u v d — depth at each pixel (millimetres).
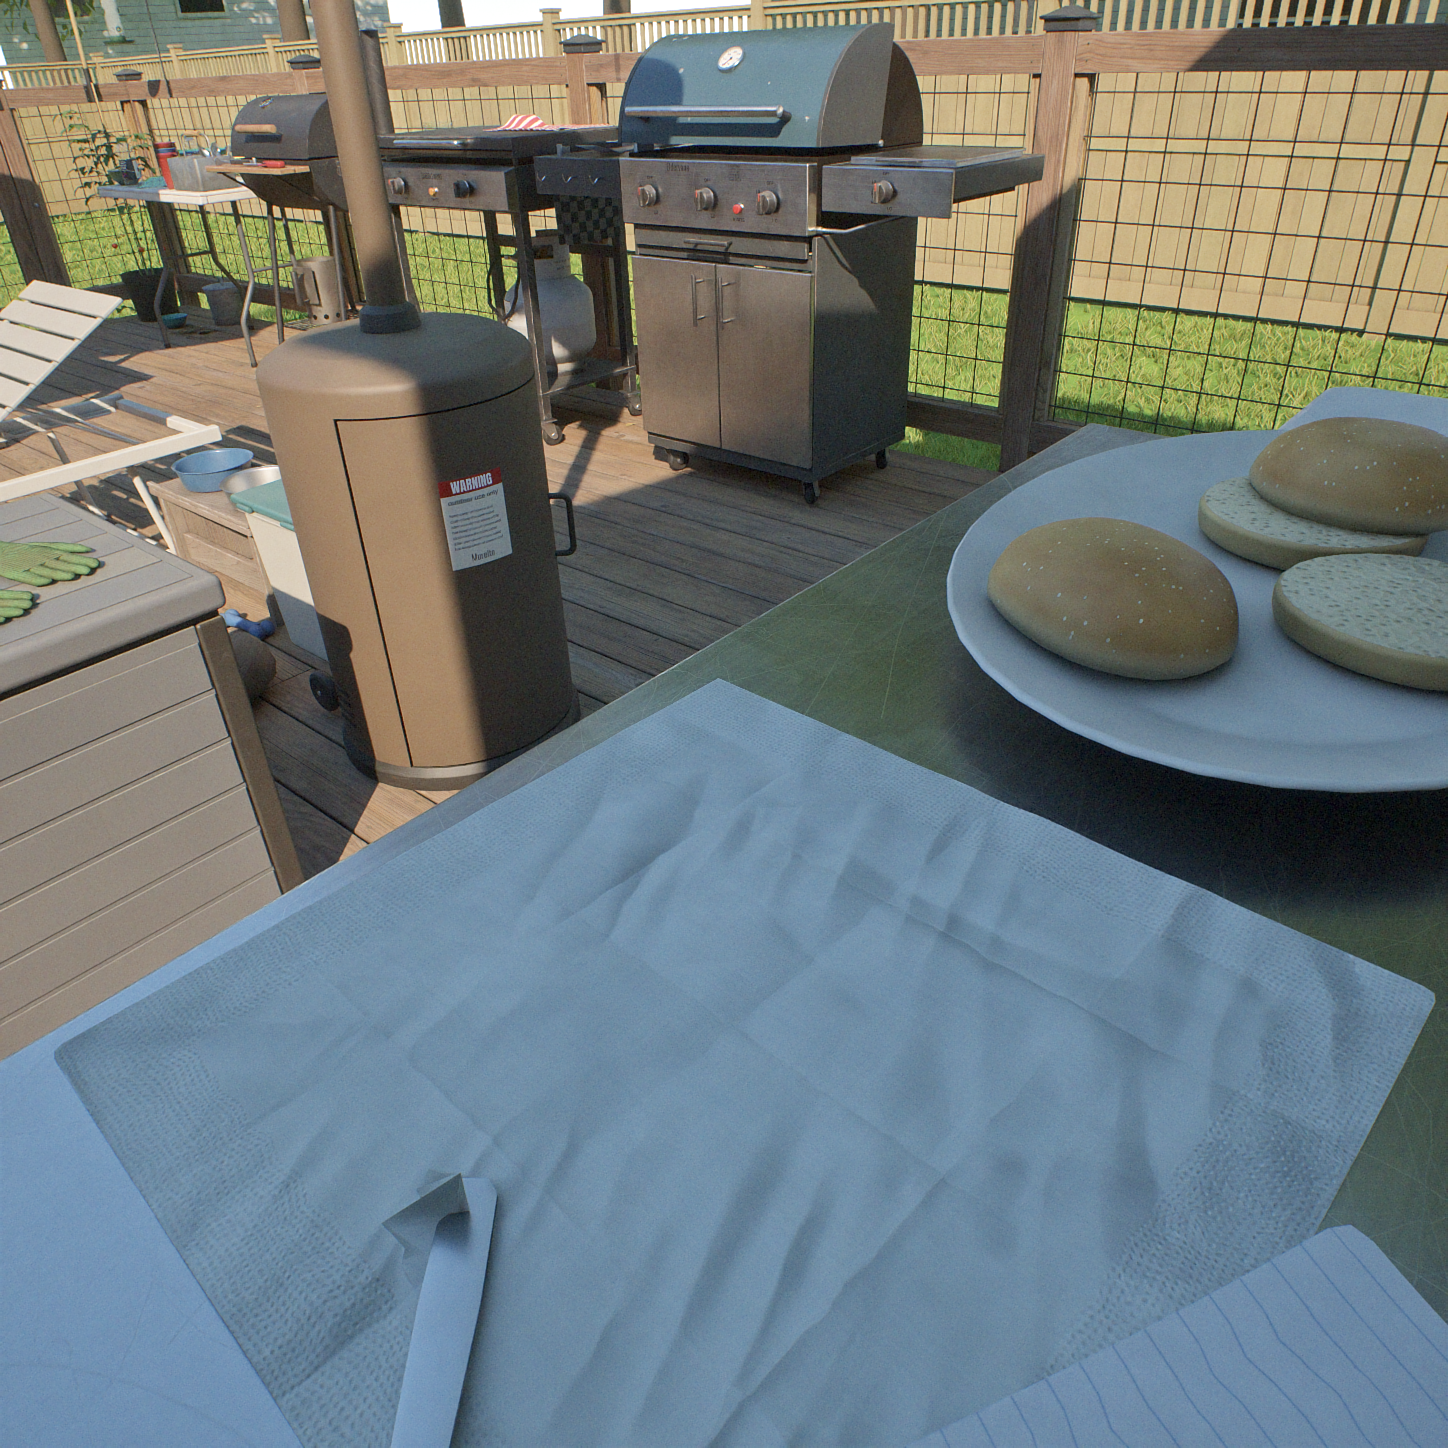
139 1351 216
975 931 310
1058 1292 219
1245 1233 228
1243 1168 242
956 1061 271
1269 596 468
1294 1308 204
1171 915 313
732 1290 222
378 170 1596
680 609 2552
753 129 2611
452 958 308
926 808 360
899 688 431
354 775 2002
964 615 426
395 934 318
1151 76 6489
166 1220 239
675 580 2695
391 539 1692
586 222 3362
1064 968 296
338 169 3778
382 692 1859
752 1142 252
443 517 1692
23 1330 220
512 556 1800
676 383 3131
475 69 3990
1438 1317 198
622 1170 247
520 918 321
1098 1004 285
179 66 13245
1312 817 351
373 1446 198
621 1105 263
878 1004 287
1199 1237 228
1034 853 338
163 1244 236
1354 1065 265
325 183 4005
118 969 1459
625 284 3670
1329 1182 238
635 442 3680
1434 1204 233
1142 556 414
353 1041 283
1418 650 387
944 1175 243
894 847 343
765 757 390
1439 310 6055
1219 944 302
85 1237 238
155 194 4551
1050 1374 206
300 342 1699
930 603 495
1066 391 5369
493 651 1848
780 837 350
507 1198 242
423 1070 274
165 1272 230
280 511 2187
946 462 3388
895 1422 199
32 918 1343
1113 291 7176
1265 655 424
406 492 1654
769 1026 282
